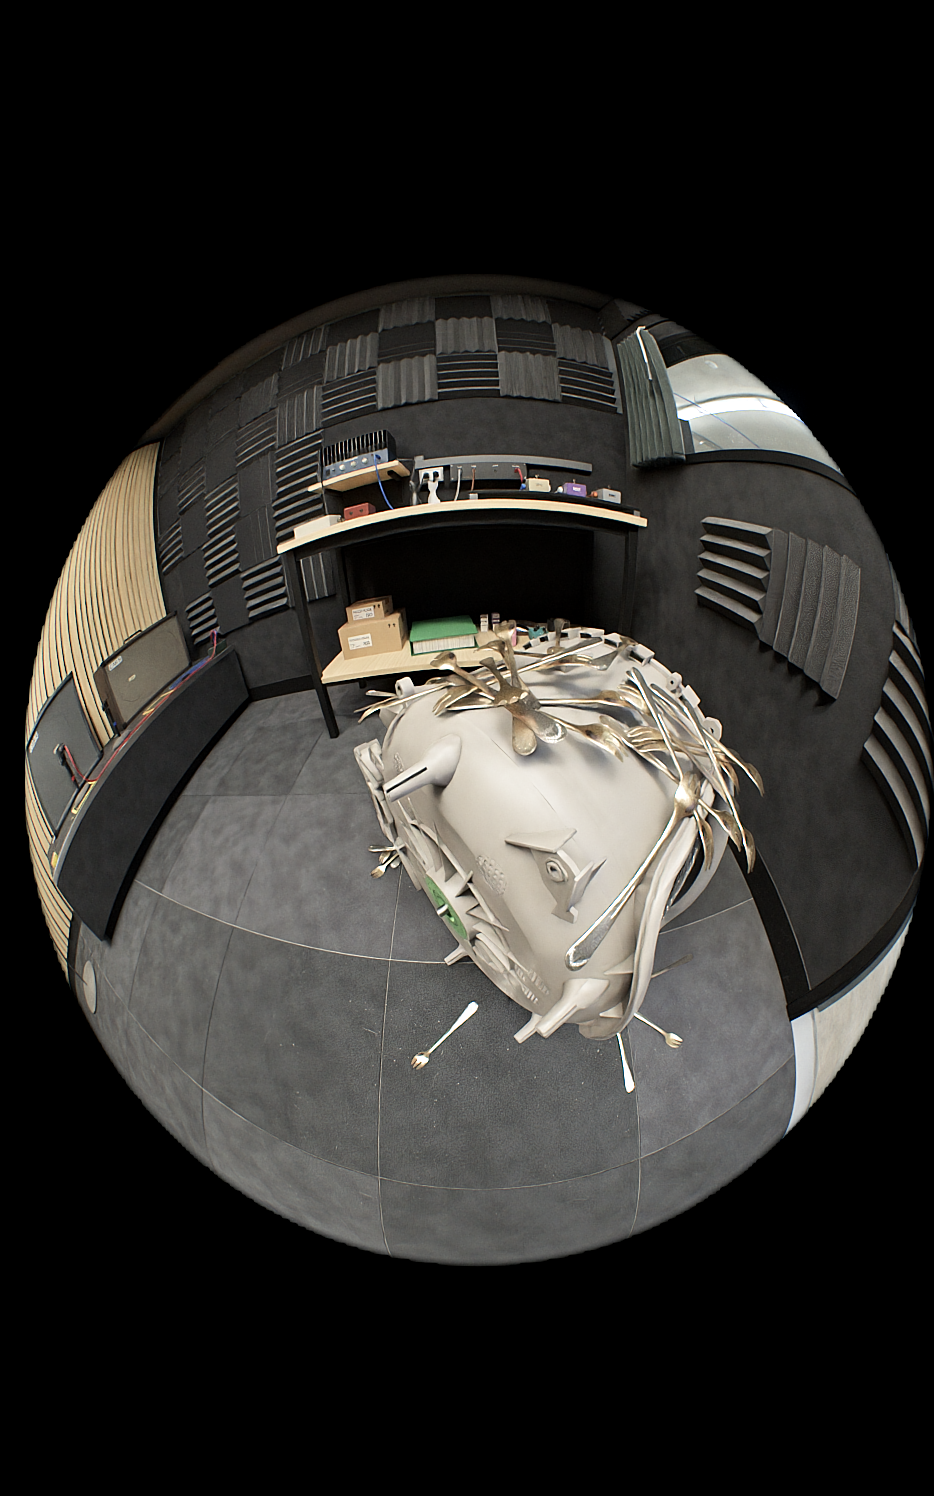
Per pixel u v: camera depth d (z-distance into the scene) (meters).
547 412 0.748
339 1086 0.347
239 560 1.060
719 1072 0.271
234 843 0.797
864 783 0.205
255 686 1.566
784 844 0.464
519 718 0.232
